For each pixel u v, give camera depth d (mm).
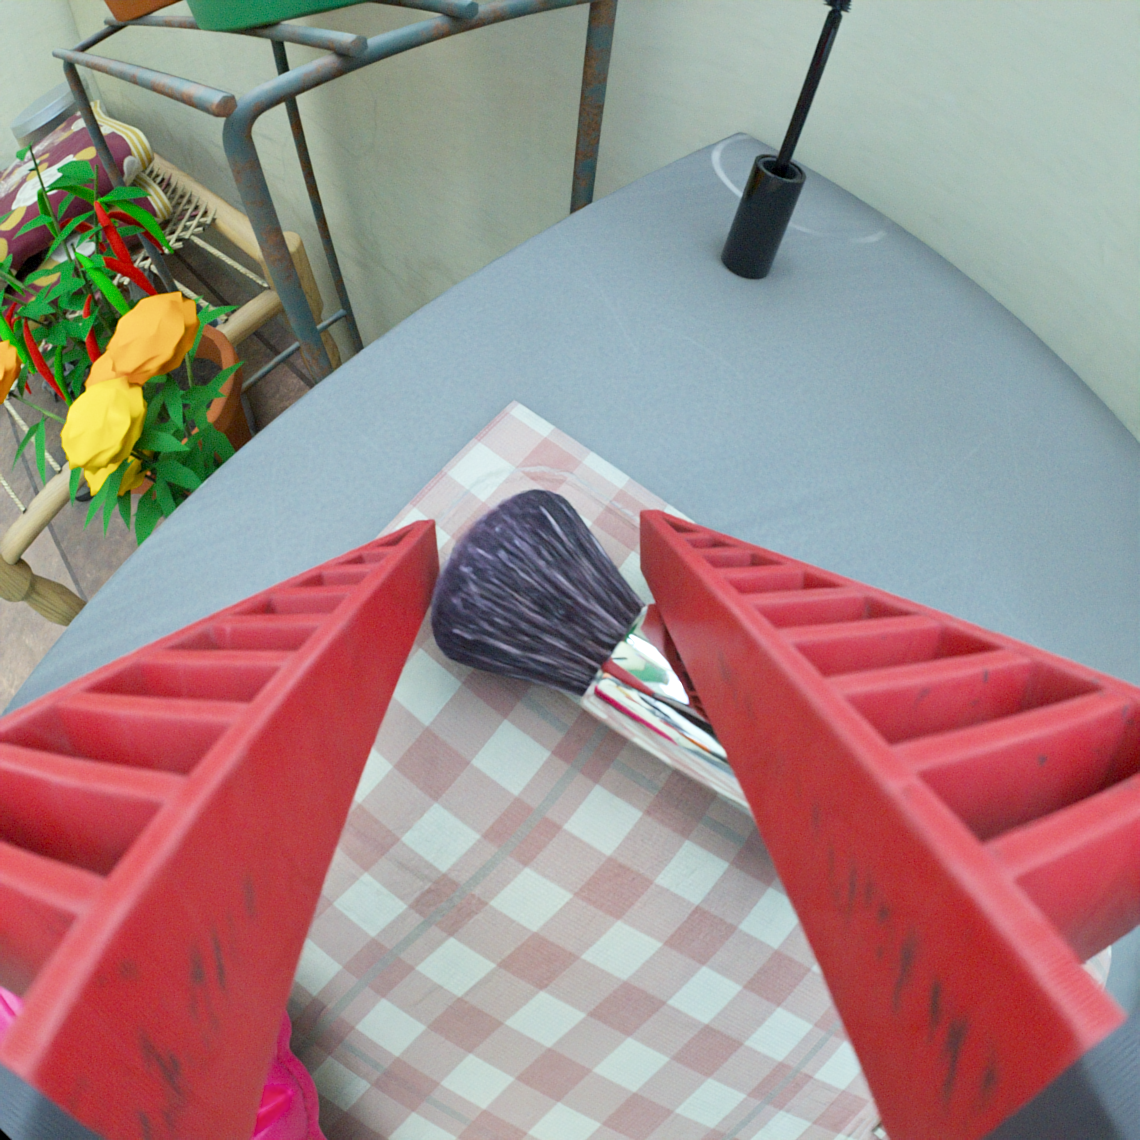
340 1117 83
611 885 112
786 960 107
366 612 71
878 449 161
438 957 103
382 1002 97
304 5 123
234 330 616
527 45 261
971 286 202
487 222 421
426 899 108
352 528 138
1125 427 185
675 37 209
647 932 108
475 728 122
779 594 68
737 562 88
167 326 181
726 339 171
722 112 231
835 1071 95
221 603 128
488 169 371
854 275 192
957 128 161
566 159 321
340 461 145
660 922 109
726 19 186
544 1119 89
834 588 69
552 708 125
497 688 126
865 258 197
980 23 118
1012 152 151
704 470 152
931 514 154
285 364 1042
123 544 876
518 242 416
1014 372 184
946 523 153
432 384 156
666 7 197
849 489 154
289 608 74
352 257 628
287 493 140
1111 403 189
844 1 92
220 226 643
